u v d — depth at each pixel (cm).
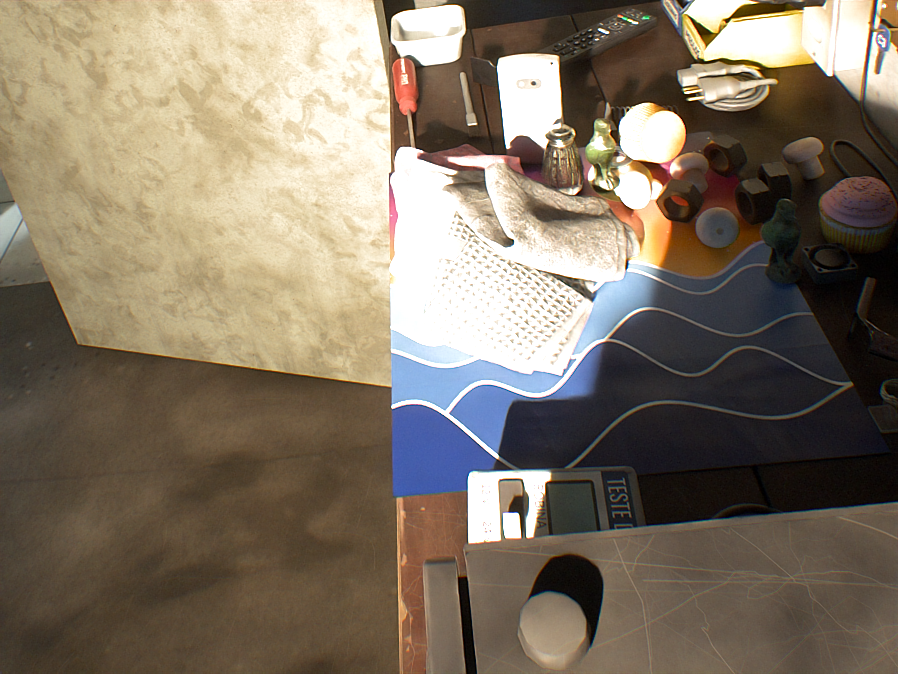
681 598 30.3
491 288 80.6
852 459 65.2
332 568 154.4
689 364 74.7
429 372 78.8
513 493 60.4
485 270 81.8
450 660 30.1
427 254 85.5
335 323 179.6
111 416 191.9
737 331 76.6
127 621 152.8
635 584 31.0
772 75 108.0
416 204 91.8
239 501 168.8
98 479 178.7
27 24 163.9
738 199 88.1
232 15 148.5
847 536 31.1
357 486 167.0
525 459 69.8
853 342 73.7
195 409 189.5
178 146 167.9
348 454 173.3
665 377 74.0
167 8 152.0
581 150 102.0
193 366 200.0
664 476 66.7
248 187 167.7
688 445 68.4
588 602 30.8
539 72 95.3
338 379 188.3
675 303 80.5
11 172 186.8
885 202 79.6
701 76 105.2
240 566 157.7
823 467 65.1
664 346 76.7
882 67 95.1
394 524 159.2
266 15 146.4
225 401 189.9
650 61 115.5
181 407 190.6
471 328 79.3
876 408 68.3
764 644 28.7
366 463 170.9
